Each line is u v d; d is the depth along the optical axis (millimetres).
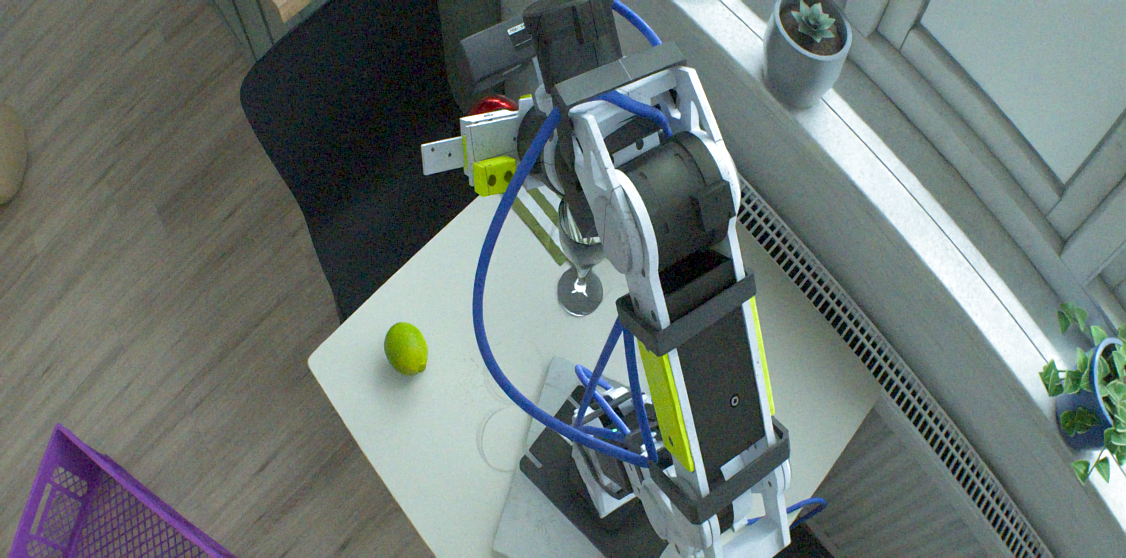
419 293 1027
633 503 843
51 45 2178
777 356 1011
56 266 1835
